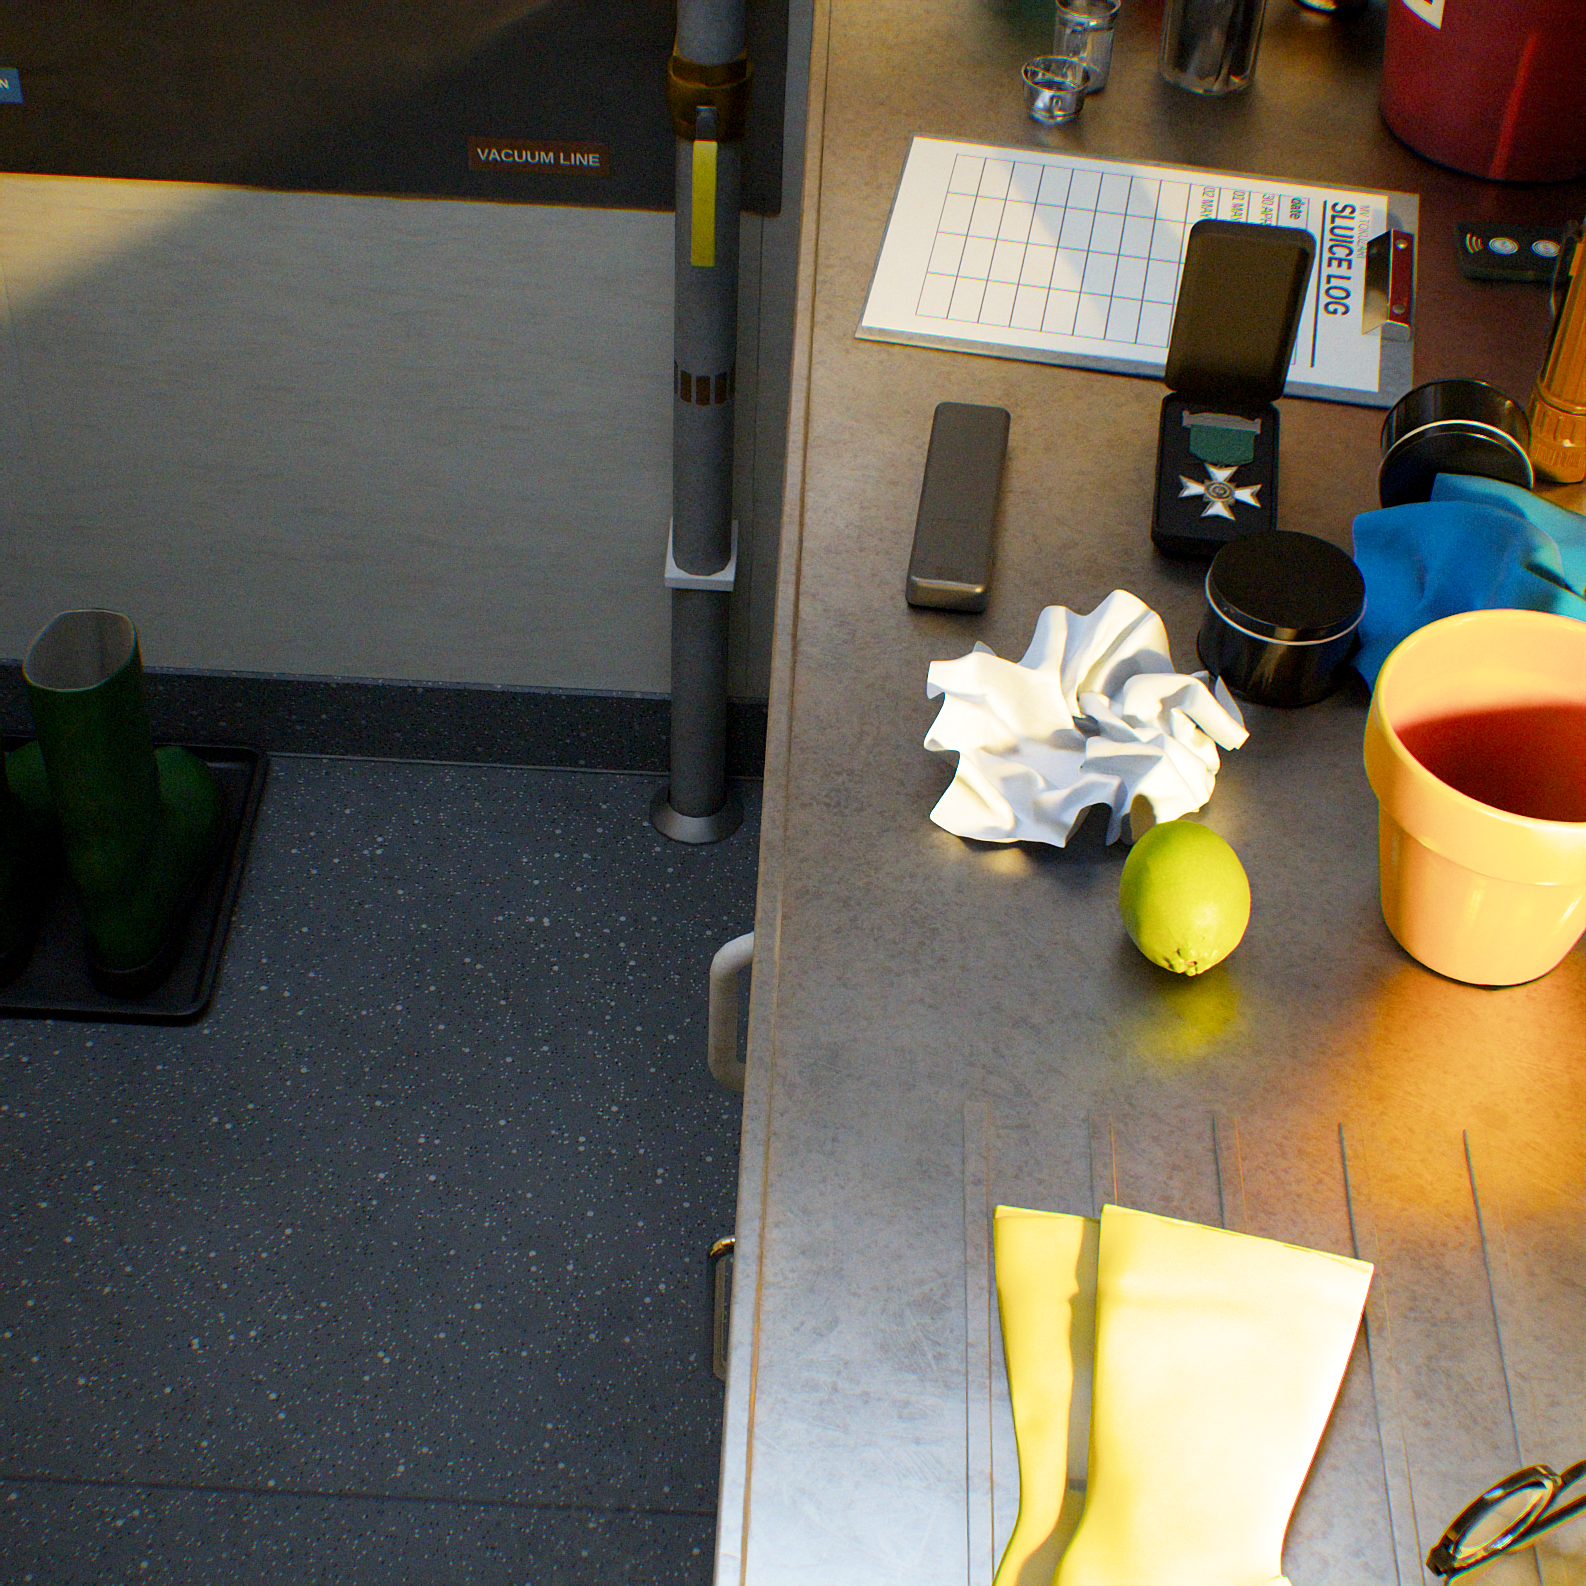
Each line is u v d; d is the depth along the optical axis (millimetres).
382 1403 2146
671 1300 2224
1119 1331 1110
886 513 1505
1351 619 1382
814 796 1347
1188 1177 1190
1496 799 1314
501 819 2602
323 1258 2240
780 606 1434
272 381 2357
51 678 2273
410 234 2251
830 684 1405
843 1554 1056
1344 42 1885
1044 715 1363
